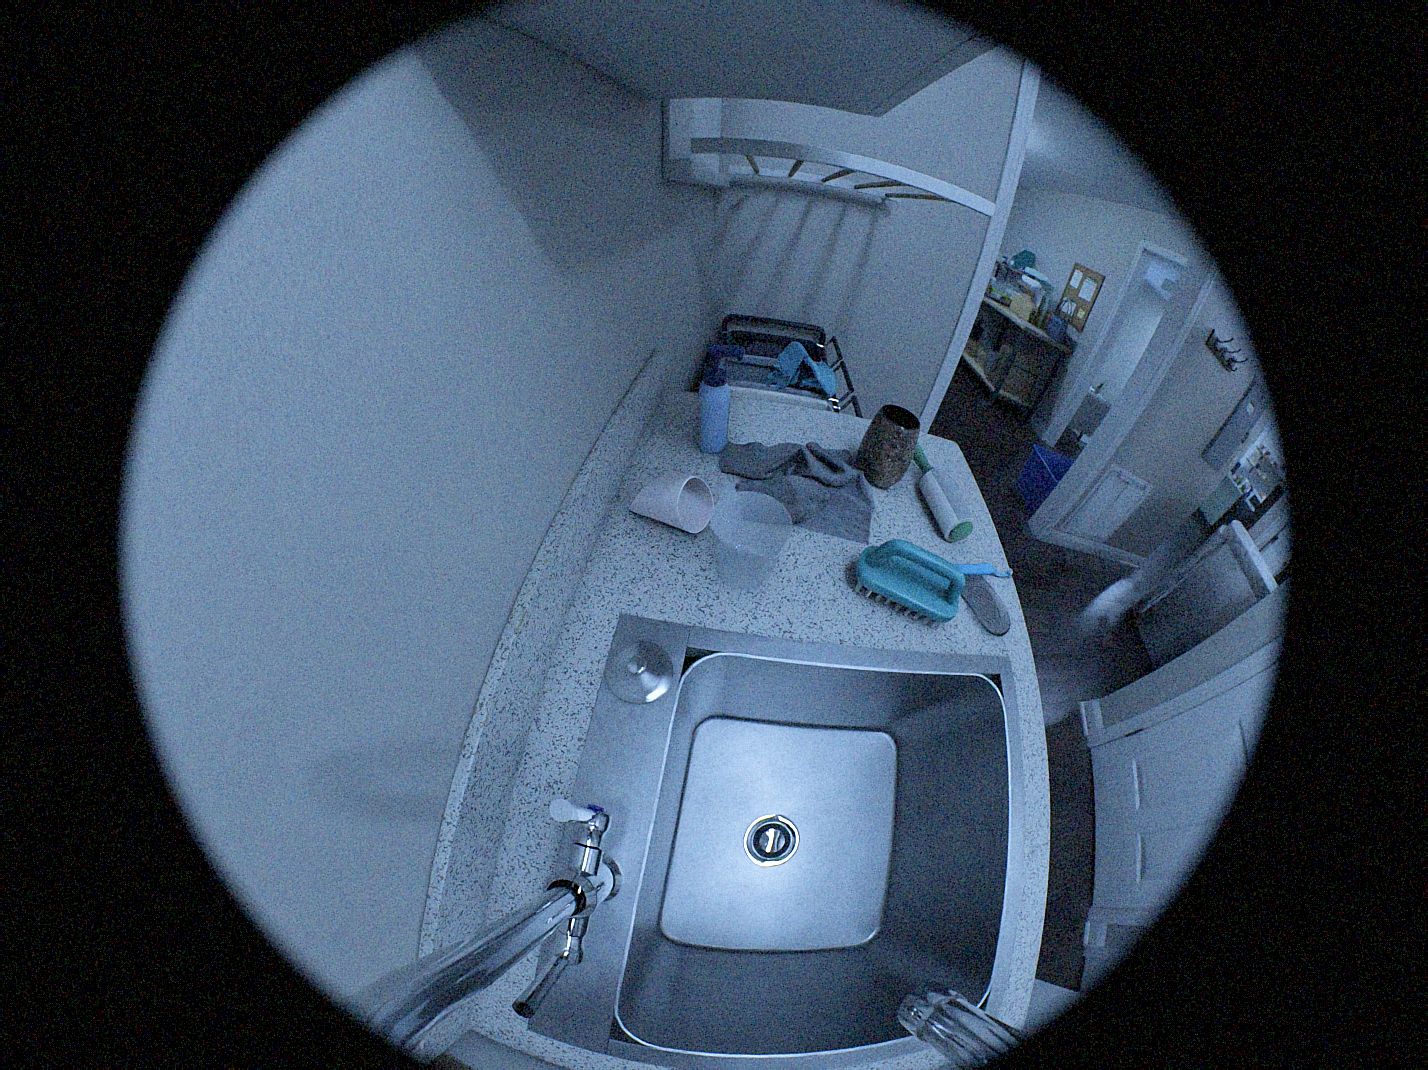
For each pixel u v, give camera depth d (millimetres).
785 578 429
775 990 225
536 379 277
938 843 332
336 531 118
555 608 359
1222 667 351
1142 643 1202
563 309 285
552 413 319
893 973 225
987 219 632
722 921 369
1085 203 1049
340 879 80
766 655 370
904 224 759
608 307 378
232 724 52
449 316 159
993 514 1785
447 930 135
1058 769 913
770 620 397
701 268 857
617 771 296
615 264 359
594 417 419
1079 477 1296
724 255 988
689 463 544
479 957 62
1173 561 1626
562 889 161
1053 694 1124
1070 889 558
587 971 169
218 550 54
